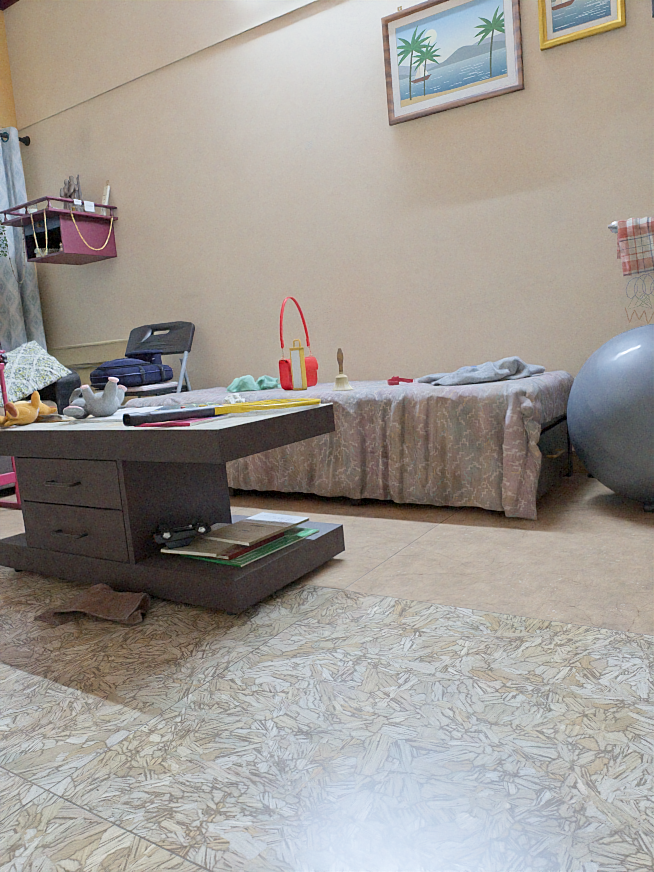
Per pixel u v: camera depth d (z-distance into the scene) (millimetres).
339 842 765
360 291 3006
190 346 3416
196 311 3560
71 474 1665
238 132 3230
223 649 1304
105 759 966
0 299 3992
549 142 2473
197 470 1768
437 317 2826
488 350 2728
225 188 3326
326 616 1423
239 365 3457
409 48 2689
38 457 1756
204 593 1470
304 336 3209
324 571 1711
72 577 1733
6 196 3927
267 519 1779
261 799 852
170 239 3581
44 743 1020
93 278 3966
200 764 937
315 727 1007
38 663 1305
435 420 2133
